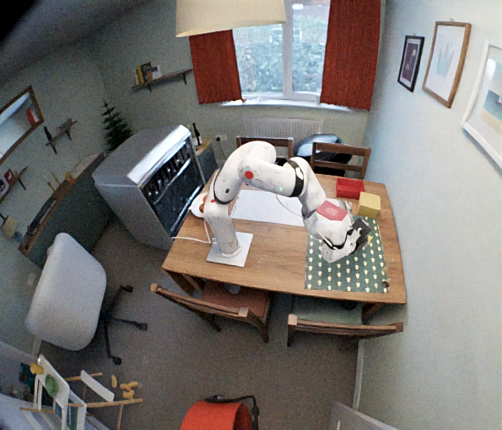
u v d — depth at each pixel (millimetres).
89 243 1777
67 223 1428
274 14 337
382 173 1421
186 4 260
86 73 1248
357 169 1417
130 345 1318
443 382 430
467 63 350
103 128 1942
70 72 1001
